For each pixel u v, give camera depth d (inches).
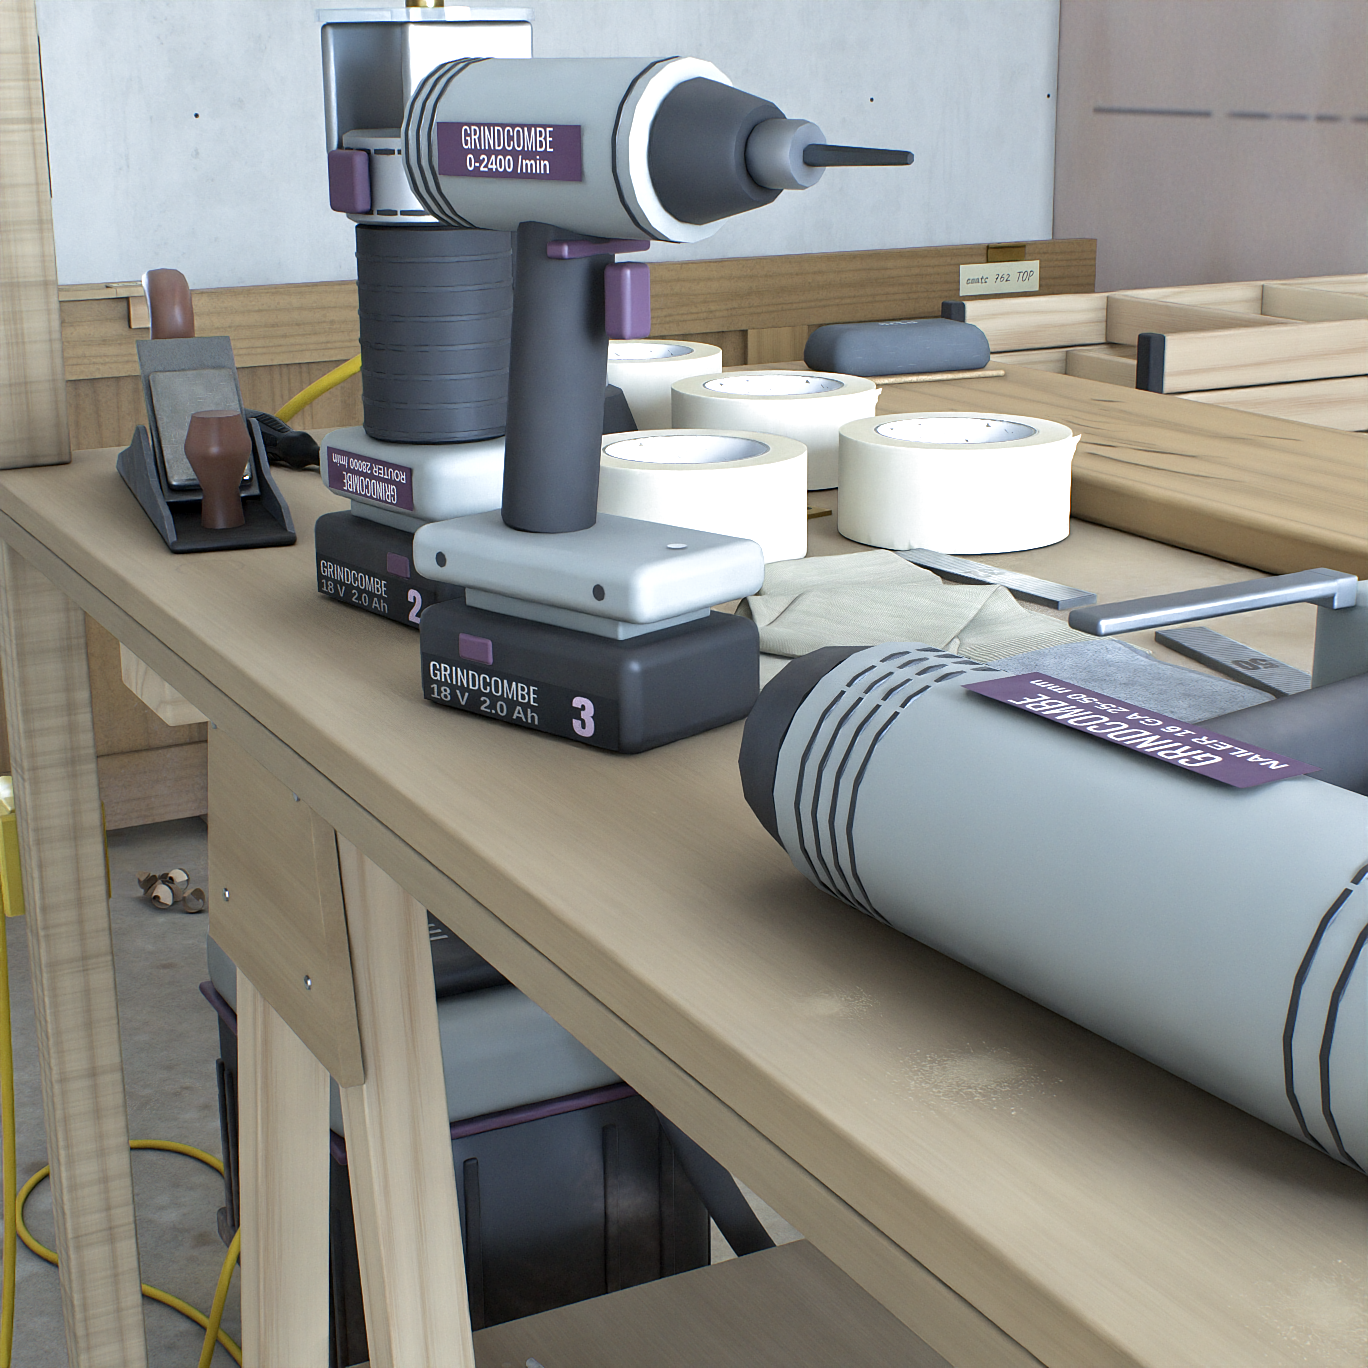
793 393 51.66
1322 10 138.22
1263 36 143.04
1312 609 38.34
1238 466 45.81
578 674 30.85
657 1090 23.53
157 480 49.47
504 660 31.82
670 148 28.51
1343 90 137.59
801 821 24.10
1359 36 135.83
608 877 26.32
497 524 32.70
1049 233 164.74
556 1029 69.23
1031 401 54.28
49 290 51.63
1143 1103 20.60
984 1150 19.75
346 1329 69.45
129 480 49.24
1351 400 99.78
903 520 42.66
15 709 53.93
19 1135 95.21
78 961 55.78
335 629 37.63
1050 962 20.90
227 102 134.82
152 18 131.64
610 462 41.05
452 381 36.83
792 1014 22.56
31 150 50.72
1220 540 41.77
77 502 48.38
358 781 30.93
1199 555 42.43
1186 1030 19.45
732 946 24.27
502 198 30.55
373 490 37.56
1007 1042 21.88
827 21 152.21
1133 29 153.98
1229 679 34.20
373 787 30.39
